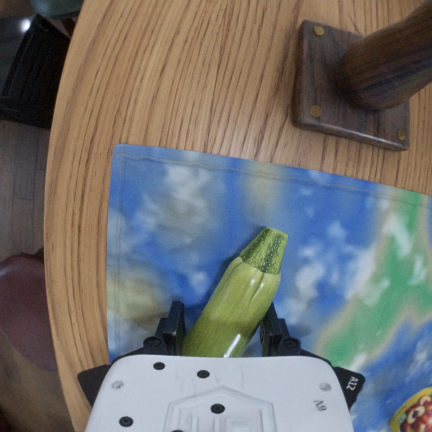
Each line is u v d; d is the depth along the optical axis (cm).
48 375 143.0
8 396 149.9
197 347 16.5
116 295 19.9
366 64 12.0
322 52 15.8
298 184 18.7
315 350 20.3
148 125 18.4
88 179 19.0
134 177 18.8
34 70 67.7
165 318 17.7
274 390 9.2
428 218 18.8
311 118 16.5
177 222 19.2
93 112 18.4
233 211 19.0
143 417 7.8
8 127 123.1
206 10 17.2
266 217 19.0
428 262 19.3
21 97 71.6
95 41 17.6
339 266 19.4
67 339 20.7
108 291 19.9
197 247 19.3
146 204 19.0
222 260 19.4
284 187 18.7
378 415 21.6
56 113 18.4
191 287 19.7
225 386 9.6
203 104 18.2
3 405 152.7
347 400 10.1
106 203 19.2
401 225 18.9
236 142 18.5
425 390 20.7
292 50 17.6
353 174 18.6
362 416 21.5
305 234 19.1
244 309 16.1
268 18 17.2
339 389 9.0
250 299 16.0
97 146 18.7
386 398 21.2
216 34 17.5
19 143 124.2
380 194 18.7
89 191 19.1
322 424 7.3
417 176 18.5
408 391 21.2
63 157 18.8
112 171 18.8
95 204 19.2
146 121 18.4
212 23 17.4
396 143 16.5
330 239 19.1
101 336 20.6
